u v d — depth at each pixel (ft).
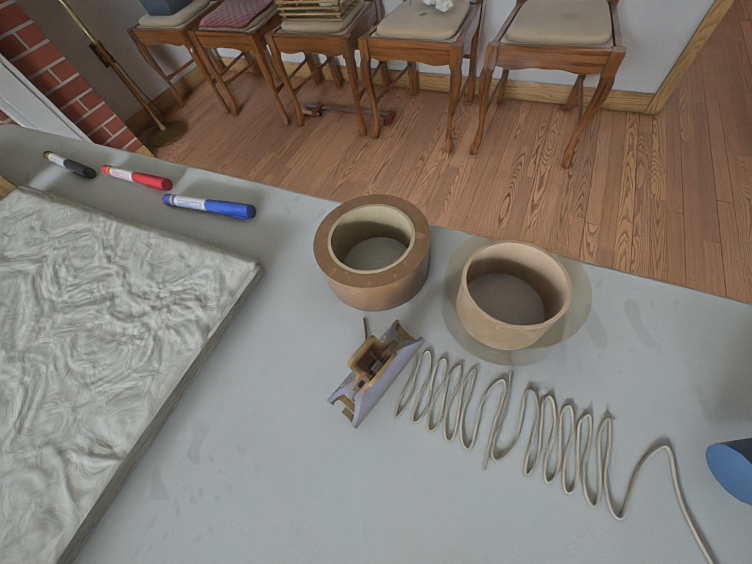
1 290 1.096
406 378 0.829
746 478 0.551
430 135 5.198
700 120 4.582
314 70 6.227
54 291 1.059
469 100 5.481
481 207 4.248
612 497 0.647
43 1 4.739
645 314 0.834
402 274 0.816
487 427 0.745
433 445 0.740
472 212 4.223
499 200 4.271
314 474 0.741
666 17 3.888
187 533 0.711
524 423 0.739
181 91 7.019
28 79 4.146
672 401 0.722
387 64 5.864
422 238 0.868
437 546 0.644
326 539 0.673
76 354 0.915
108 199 1.412
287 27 4.468
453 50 3.679
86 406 0.826
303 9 4.266
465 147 4.929
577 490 0.661
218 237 1.193
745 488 0.556
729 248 3.474
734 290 3.224
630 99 4.740
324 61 6.335
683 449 0.673
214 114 6.497
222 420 0.834
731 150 4.208
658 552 0.595
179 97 6.662
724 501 0.620
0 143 1.856
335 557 0.656
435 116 5.456
